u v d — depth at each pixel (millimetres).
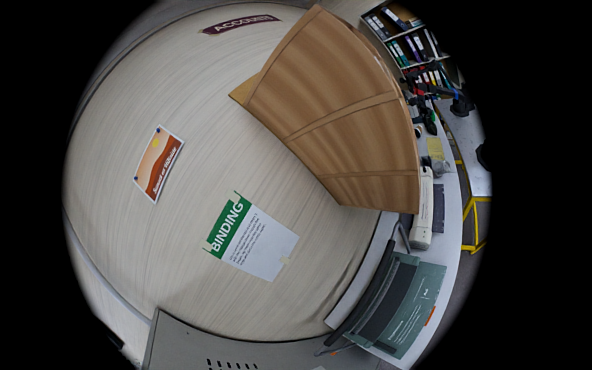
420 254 256
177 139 234
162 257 218
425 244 224
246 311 313
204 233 273
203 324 245
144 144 190
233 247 301
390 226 499
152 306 162
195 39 182
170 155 230
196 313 242
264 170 330
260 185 327
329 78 130
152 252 204
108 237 106
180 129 237
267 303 342
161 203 225
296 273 381
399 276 252
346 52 78
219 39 228
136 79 109
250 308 318
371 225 578
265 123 313
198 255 264
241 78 289
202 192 271
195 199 264
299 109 218
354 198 345
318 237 409
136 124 164
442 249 137
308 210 387
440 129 233
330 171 323
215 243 283
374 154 186
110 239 111
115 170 136
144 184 198
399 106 85
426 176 312
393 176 183
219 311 276
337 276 476
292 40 96
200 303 254
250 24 260
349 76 108
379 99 104
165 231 228
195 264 260
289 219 362
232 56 266
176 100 219
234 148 298
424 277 157
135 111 150
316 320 458
